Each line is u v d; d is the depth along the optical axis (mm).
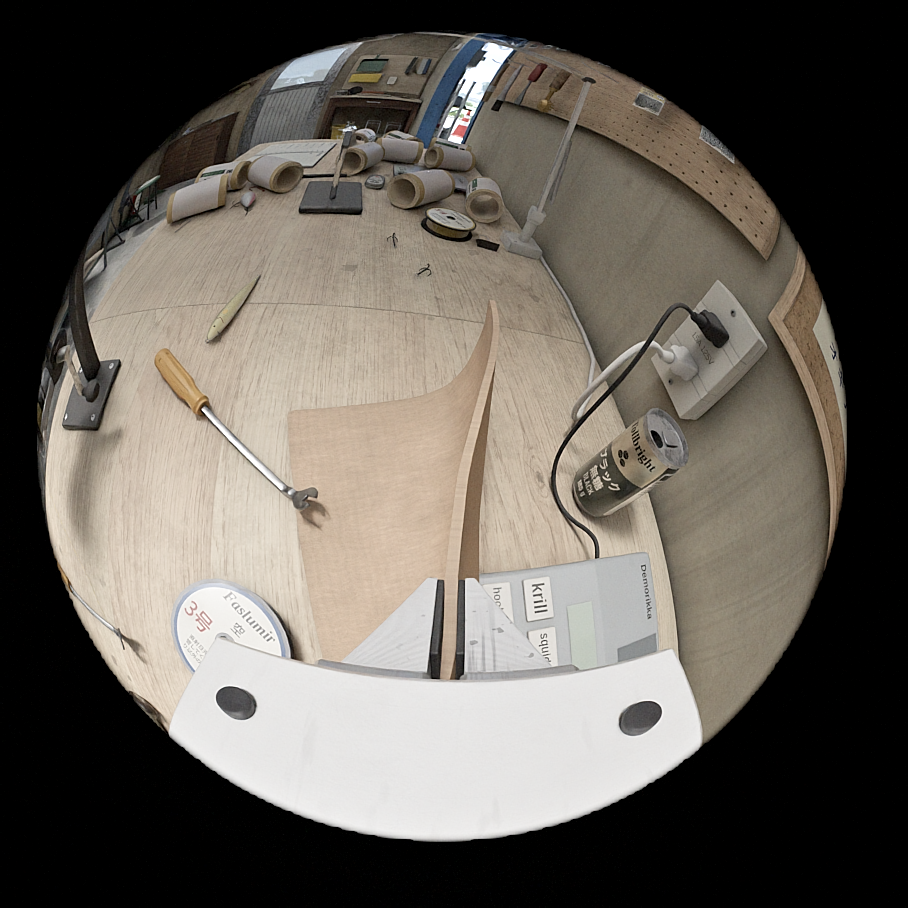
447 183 515
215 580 169
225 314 282
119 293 264
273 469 241
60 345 100
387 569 226
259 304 316
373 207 489
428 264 429
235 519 213
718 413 259
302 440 252
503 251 515
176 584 172
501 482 293
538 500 294
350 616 203
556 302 475
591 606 202
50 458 133
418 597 91
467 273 443
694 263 264
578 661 182
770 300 173
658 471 224
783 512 169
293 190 476
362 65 1432
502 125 651
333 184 428
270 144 668
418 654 70
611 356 411
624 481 248
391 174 609
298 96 1713
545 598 203
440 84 1383
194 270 317
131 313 259
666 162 226
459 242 489
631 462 238
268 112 1775
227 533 206
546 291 484
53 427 149
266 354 288
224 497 218
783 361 173
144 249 314
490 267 471
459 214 504
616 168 339
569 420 355
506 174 659
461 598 91
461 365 348
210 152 1739
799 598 103
